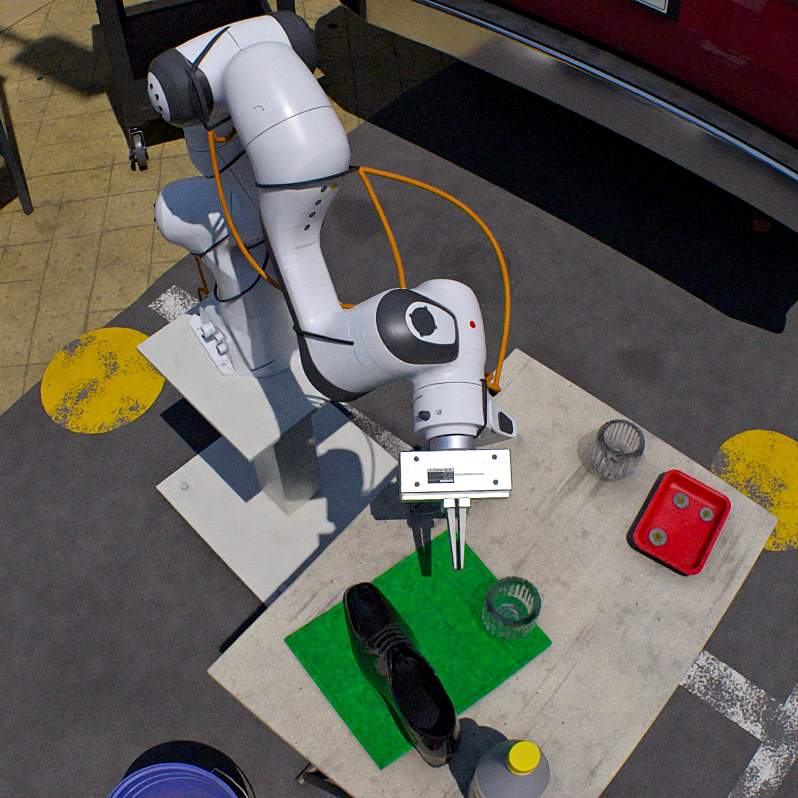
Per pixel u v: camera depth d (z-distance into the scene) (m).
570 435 1.267
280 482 1.894
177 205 1.313
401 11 2.266
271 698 1.068
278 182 0.962
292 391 1.571
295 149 0.938
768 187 1.834
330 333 1.021
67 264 2.529
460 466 0.999
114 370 2.290
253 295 1.443
